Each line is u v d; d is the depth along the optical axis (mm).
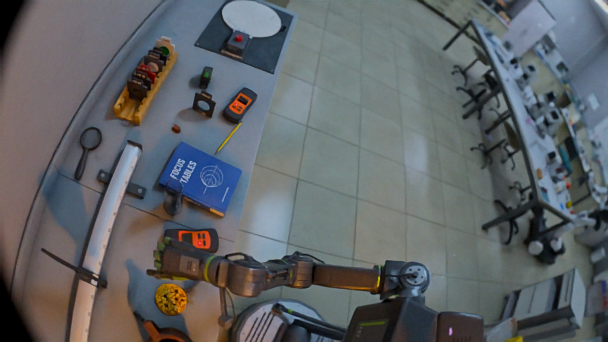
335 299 1804
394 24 3980
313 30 3015
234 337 1267
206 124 1011
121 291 646
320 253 1916
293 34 2838
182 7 1220
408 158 2711
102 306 595
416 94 3292
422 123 3074
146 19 1021
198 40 1161
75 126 729
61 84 591
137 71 839
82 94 752
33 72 428
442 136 3144
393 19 4060
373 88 2967
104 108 848
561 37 5243
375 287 769
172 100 990
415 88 3346
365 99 2826
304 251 1875
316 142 2323
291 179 2079
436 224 2494
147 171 841
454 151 3130
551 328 1669
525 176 3832
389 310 701
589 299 2703
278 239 1838
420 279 750
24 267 482
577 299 1661
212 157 934
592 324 3406
